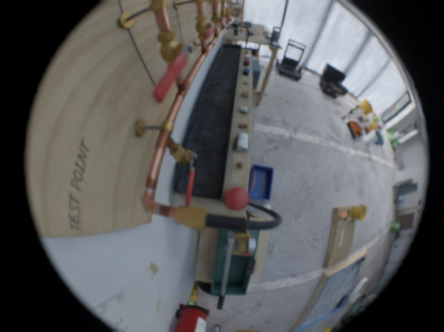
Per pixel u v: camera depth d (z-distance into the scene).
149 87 0.160
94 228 0.071
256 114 1.418
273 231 1.023
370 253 0.679
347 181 1.175
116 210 0.120
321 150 1.301
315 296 0.608
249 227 0.123
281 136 1.334
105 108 0.087
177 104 0.172
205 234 0.623
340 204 1.082
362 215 0.807
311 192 1.140
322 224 1.020
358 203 1.066
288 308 0.624
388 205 0.953
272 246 0.973
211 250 0.592
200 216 0.120
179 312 0.250
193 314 0.246
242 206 0.328
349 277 0.593
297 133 1.358
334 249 0.821
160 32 0.075
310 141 1.333
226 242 0.454
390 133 1.557
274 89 1.593
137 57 0.103
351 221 0.913
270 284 0.816
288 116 1.434
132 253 0.150
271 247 0.970
